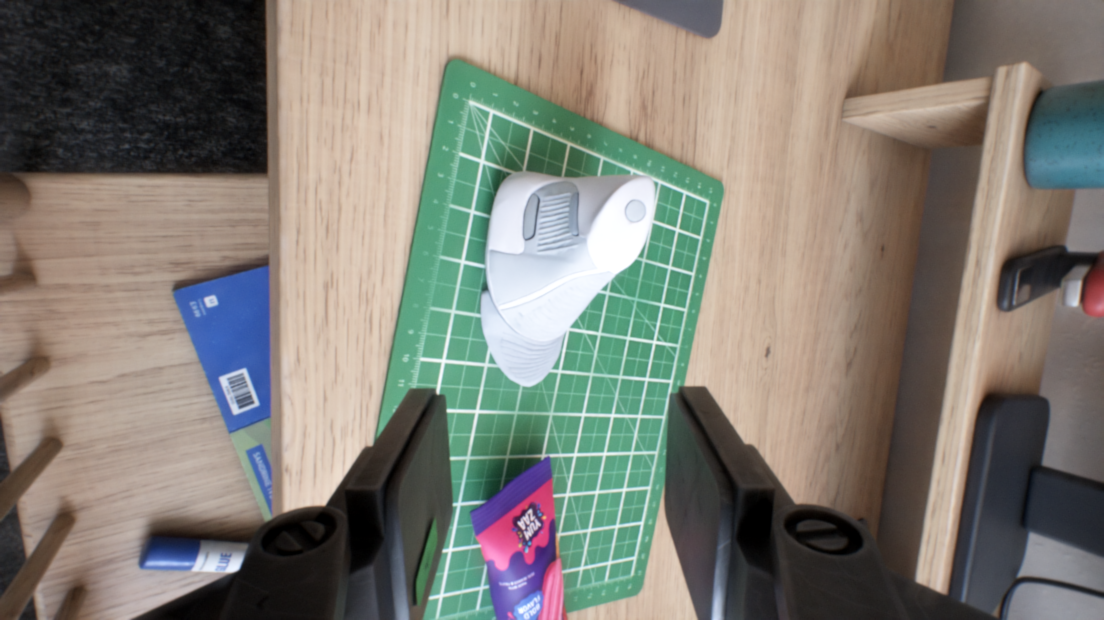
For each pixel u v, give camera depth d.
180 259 0.449
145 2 0.764
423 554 0.096
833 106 0.466
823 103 0.456
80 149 0.746
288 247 0.232
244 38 0.838
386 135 0.249
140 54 0.769
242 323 0.474
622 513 0.375
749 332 0.439
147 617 0.067
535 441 0.322
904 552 0.657
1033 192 0.420
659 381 0.379
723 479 0.082
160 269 0.442
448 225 0.270
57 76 0.722
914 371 0.642
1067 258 0.451
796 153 0.443
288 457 0.244
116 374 0.434
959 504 0.420
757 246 0.429
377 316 0.258
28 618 0.783
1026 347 0.469
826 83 0.454
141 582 0.464
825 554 0.068
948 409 0.414
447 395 0.283
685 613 0.442
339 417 0.255
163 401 0.455
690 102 0.363
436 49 0.257
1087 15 0.516
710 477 0.085
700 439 0.094
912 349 0.643
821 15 0.437
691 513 0.097
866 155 0.511
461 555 0.302
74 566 0.436
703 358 0.409
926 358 0.632
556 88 0.299
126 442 0.444
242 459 0.490
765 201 0.427
